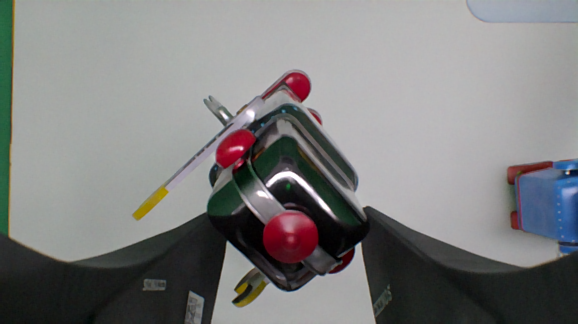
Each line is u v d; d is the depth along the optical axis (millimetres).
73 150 518
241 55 481
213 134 490
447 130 450
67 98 516
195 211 497
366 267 134
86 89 512
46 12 516
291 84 268
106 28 505
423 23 449
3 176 522
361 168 466
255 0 476
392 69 456
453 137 449
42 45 519
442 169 452
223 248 138
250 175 111
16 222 534
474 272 61
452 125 449
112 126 509
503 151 442
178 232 100
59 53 516
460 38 444
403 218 461
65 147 520
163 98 497
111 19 503
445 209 454
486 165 445
